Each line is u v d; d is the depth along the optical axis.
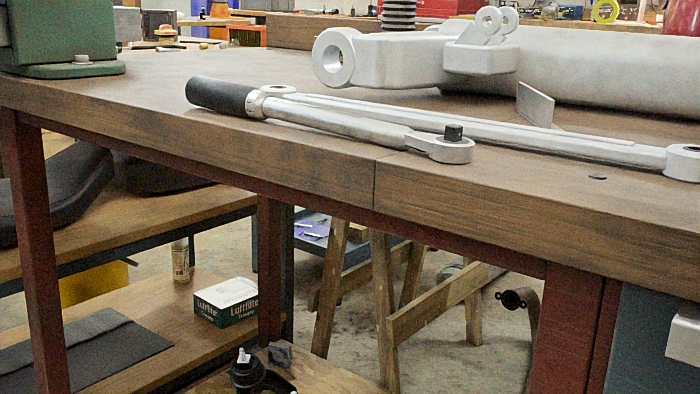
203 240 2.611
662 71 0.624
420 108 0.669
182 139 0.590
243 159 0.542
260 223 1.411
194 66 0.967
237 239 2.635
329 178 0.485
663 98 0.631
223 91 0.581
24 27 0.760
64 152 1.486
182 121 0.584
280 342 1.496
